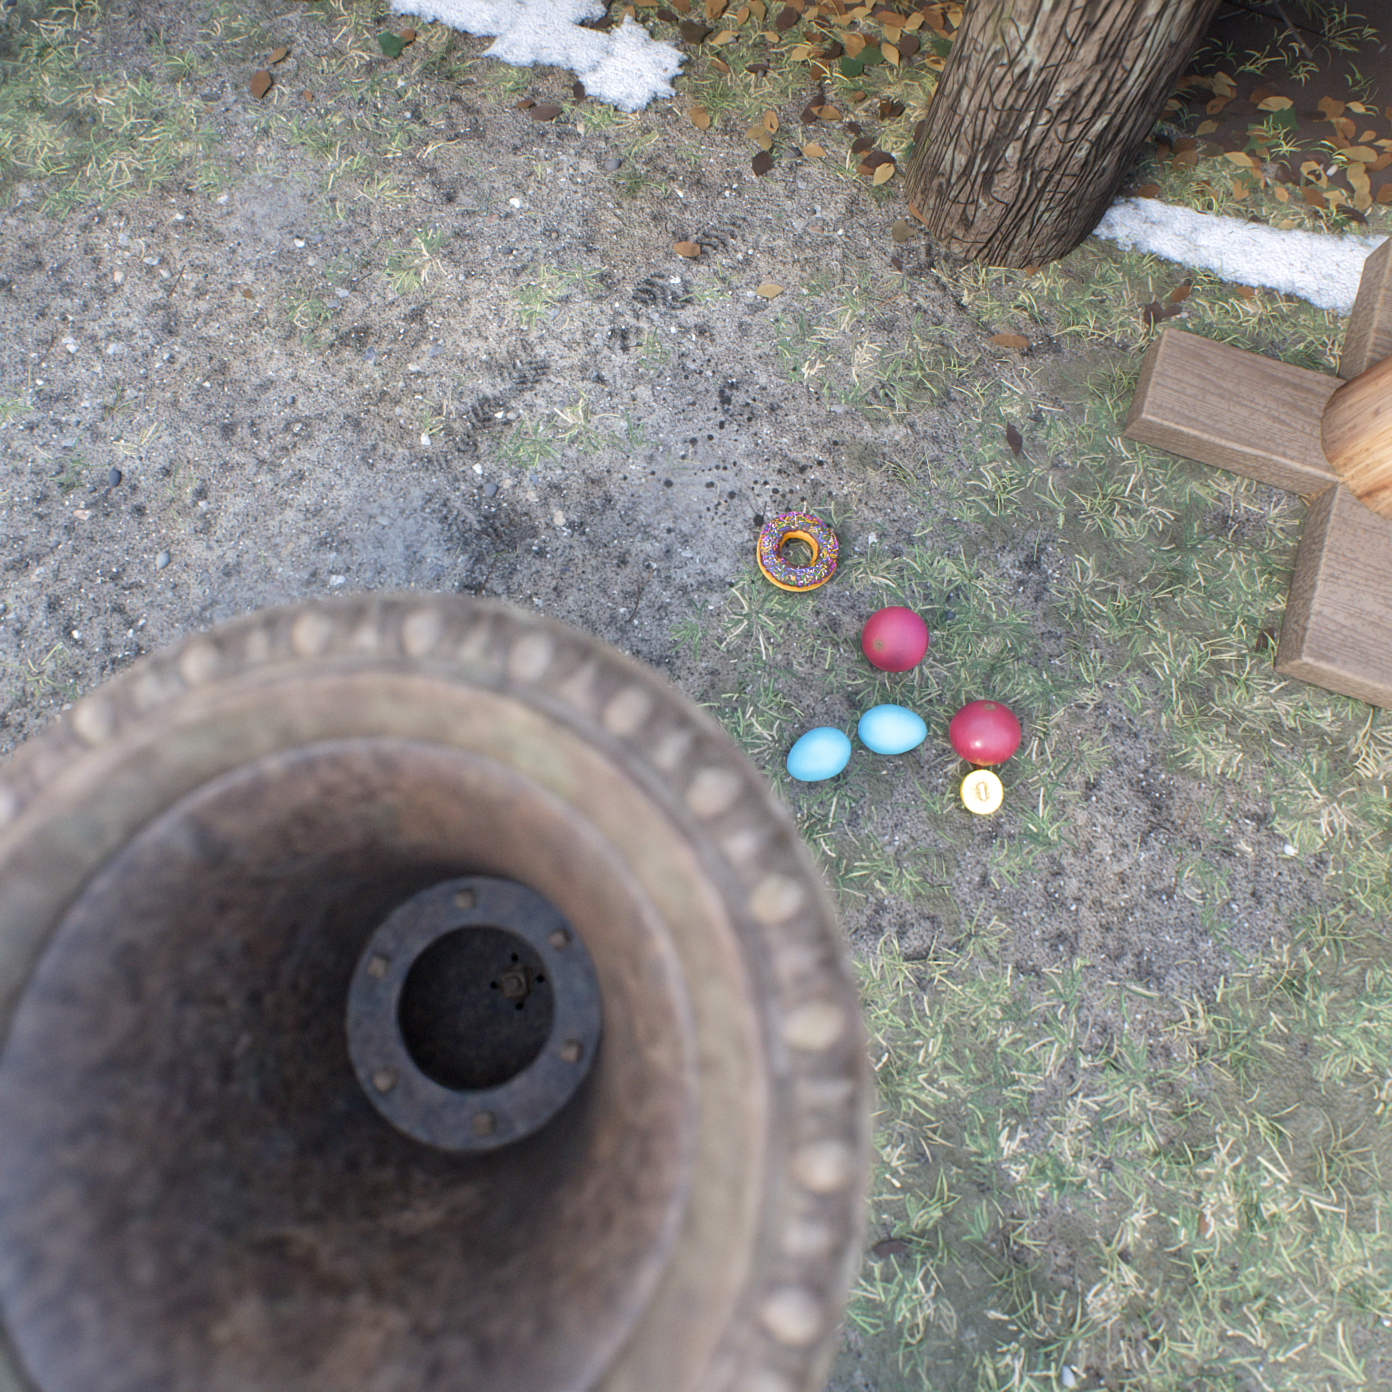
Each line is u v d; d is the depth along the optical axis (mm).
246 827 354
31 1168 310
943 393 1036
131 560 980
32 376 1045
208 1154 366
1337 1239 795
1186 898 877
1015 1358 770
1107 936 867
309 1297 345
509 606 358
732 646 950
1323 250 1082
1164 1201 803
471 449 1017
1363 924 870
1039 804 903
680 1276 283
